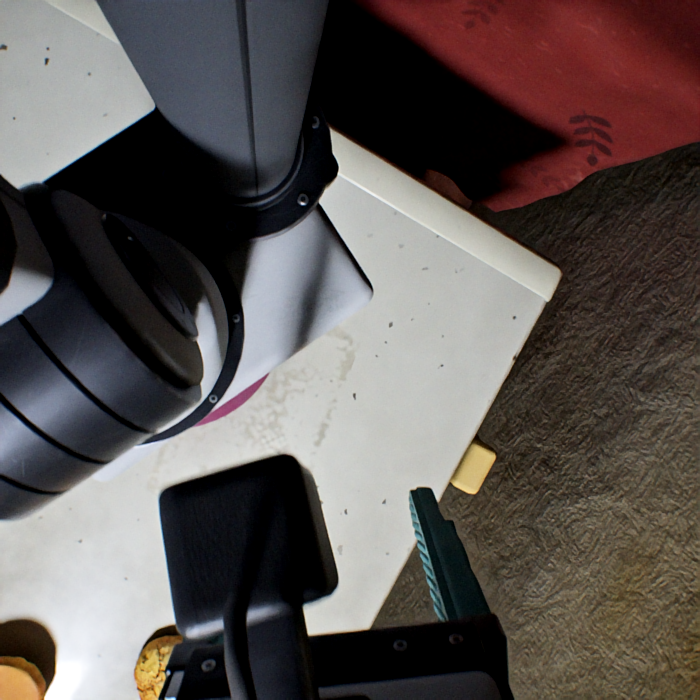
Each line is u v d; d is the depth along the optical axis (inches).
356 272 11.75
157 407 6.40
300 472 3.58
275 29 4.07
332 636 6.23
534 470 24.30
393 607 29.89
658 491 17.65
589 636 17.34
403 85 28.12
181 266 8.93
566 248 31.86
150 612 19.17
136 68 5.38
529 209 40.25
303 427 19.34
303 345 11.83
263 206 10.93
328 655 5.95
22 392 5.59
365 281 11.83
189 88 4.96
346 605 20.20
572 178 28.22
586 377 24.13
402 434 19.89
